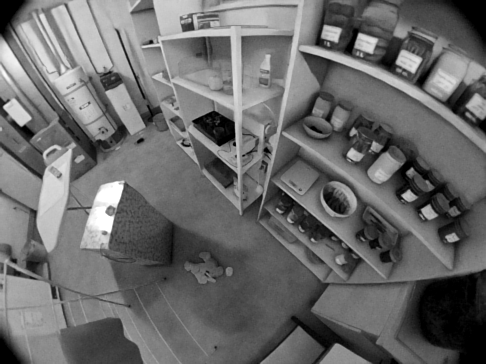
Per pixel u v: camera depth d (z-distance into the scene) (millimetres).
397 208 374
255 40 649
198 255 1349
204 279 1199
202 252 1354
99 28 1226
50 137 1281
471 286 172
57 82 1089
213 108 1389
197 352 858
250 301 1117
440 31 140
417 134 370
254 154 1061
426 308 297
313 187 827
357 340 528
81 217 1527
